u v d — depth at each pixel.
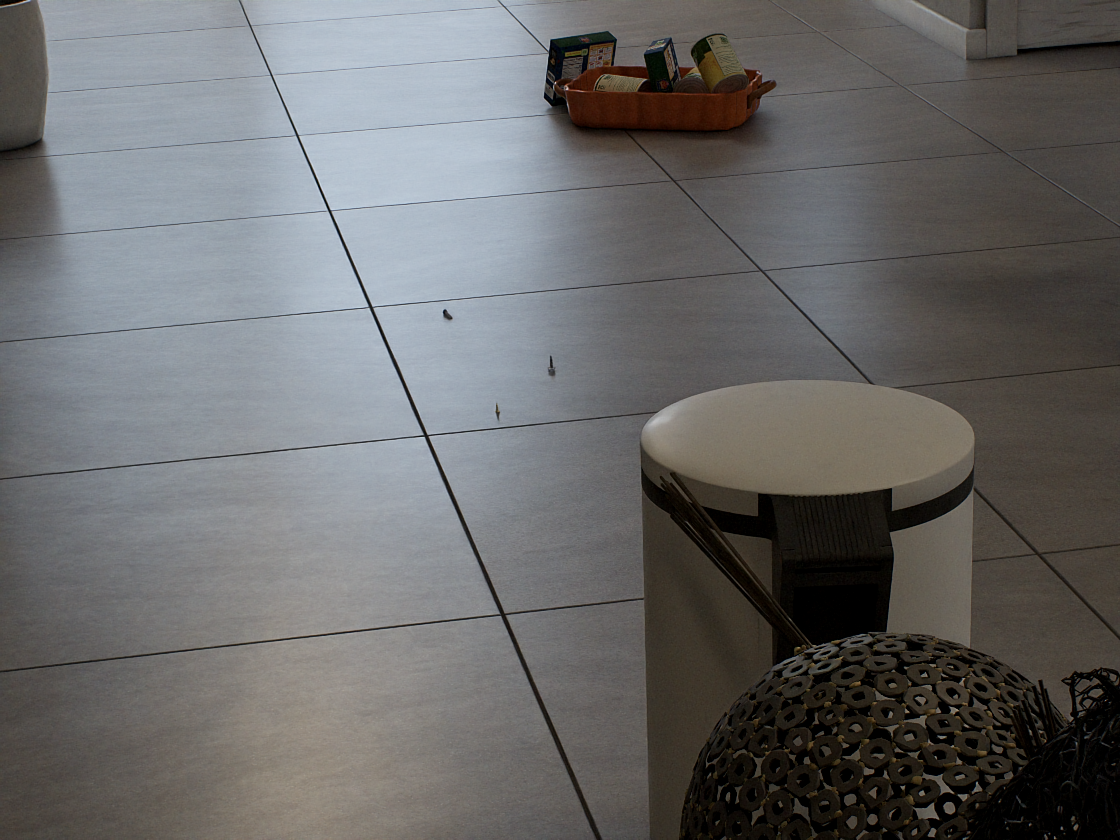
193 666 2.743
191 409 3.536
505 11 6.223
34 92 5.035
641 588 2.889
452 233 4.337
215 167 4.850
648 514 2.052
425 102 5.305
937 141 4.803
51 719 2.636
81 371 3.715
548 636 2.777
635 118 4.971
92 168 4.884
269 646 2.783
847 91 5.235
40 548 3.078
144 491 3.244
